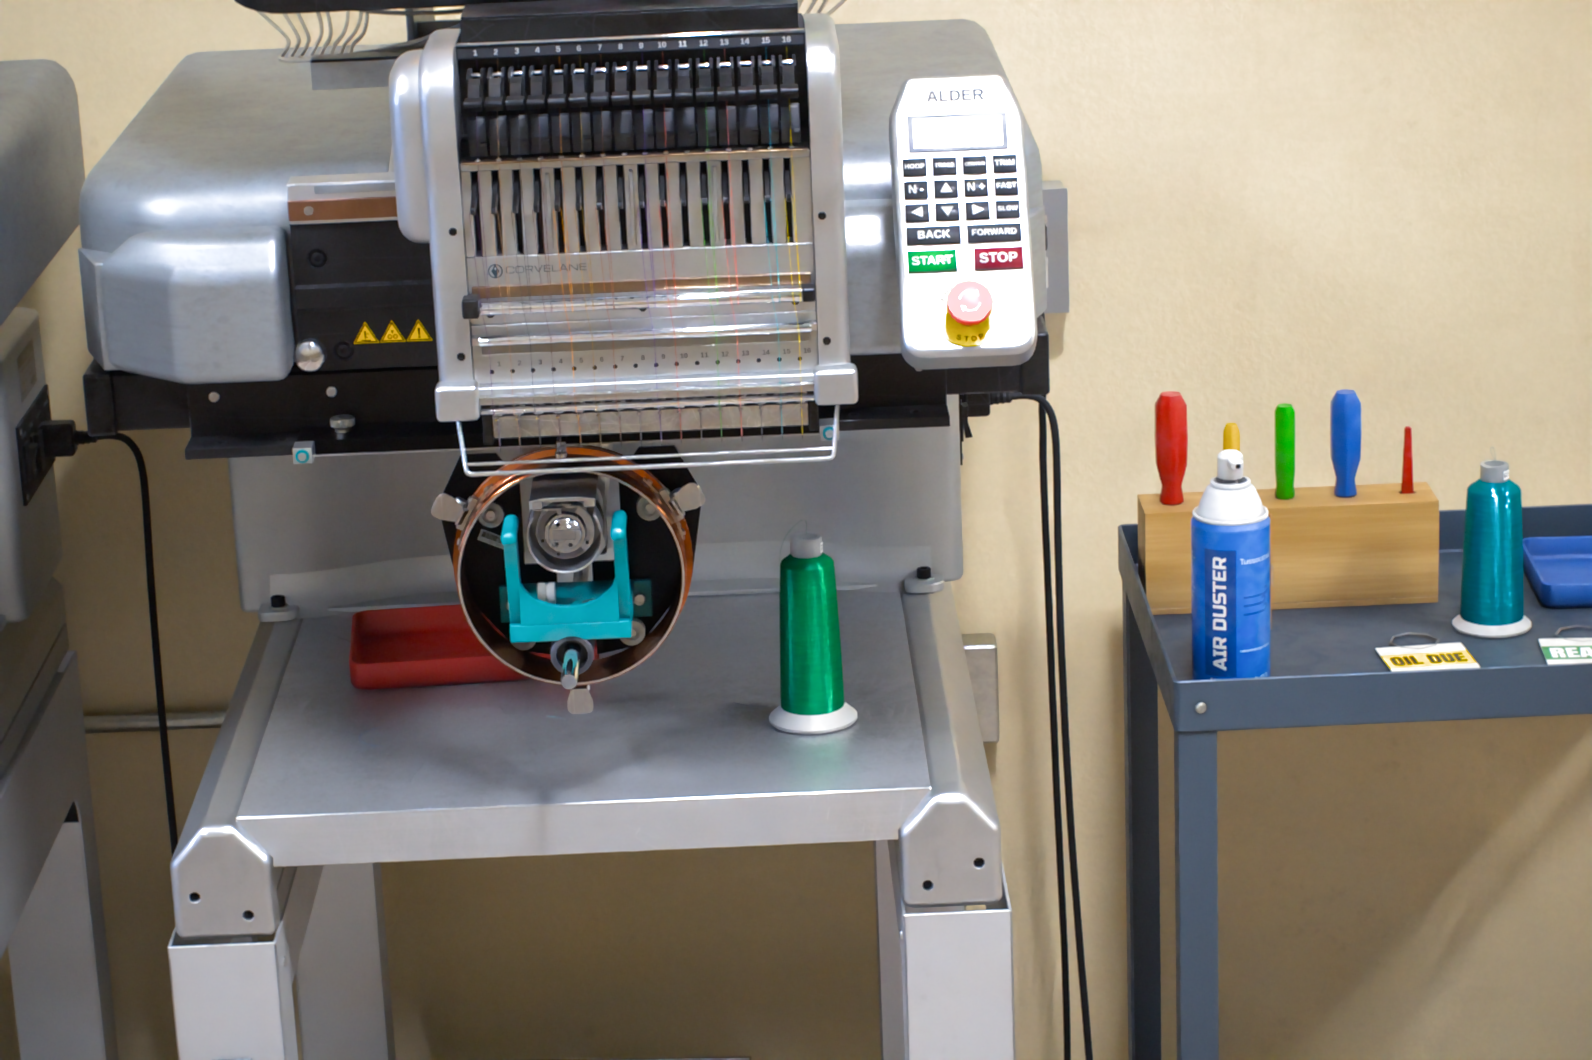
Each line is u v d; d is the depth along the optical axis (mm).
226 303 2619
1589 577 3312
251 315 2622
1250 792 3576
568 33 2511
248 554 3125
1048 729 3553
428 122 2477
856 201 2653
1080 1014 3642
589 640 2620
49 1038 3404
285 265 2641
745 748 2779
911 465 3115
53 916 3368
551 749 2793
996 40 3356
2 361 3084
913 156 2568
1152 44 3360
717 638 3029
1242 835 3589
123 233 2688
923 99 2579
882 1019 3416
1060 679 3295
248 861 2675
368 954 3386
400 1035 3633
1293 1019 3648
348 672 2984
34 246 2983
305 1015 3403
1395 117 3384
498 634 2708
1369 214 3411
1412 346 3449
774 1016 3635
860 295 2628
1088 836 3586
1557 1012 3652
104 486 3461
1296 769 3570
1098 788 3572
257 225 2663
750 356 2542
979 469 3475
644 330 2524
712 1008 3631
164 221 2665
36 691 3196
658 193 2507
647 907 3598
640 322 2533
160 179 2683
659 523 2692
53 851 3350
